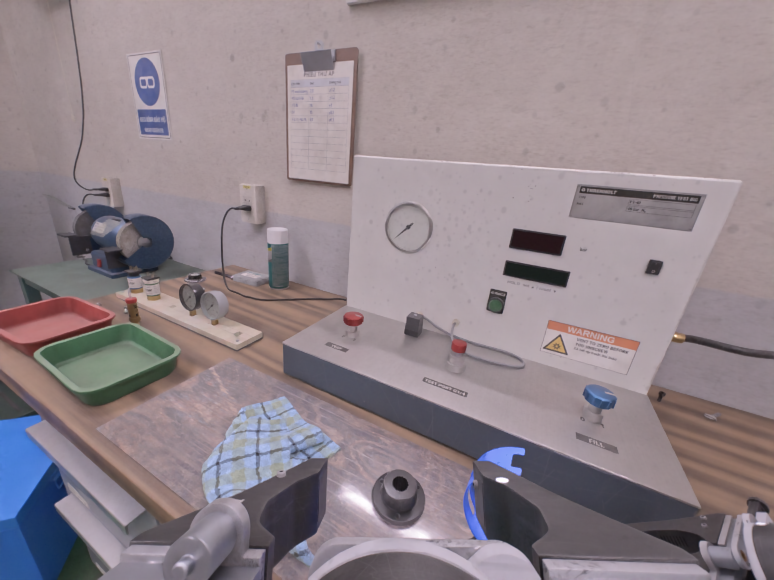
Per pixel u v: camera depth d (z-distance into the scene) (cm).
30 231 175.0
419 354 56.0
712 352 60.2
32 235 176.0
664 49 52.5
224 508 8.9
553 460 38.6
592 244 48.3
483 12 62.4
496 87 64.8
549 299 53.2
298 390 54.4
